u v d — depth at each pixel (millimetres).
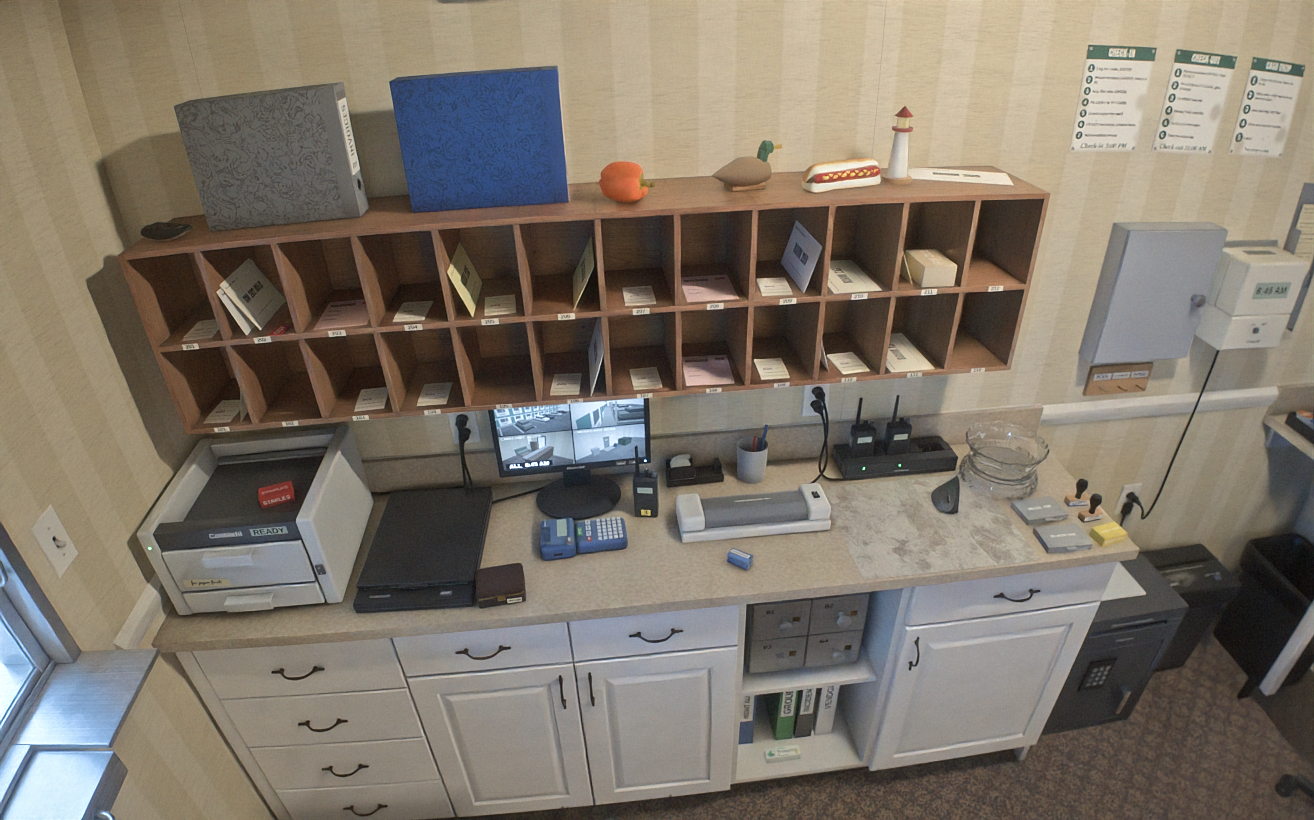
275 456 1670
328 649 1544
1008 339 1590
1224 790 1975
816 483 1748
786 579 1574
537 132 1326
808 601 1758
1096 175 1632
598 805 2076
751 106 1484
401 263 1577
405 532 1672
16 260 1134
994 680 1856
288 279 1347
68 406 1260
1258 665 2262
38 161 1188
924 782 2094
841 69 1461
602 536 1660
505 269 1609
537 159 1352
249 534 1422
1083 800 2003
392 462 1832
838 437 1935
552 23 1363
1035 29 1445
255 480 1636
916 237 1668
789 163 1555
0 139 1085
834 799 2065
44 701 1130
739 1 1374
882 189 1425
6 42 1078
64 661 1200
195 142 1260
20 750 1043
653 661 1667
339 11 1306
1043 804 2005
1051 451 2067
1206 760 2067
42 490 1174
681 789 1964
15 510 1103
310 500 1464
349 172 1325
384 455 1841
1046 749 2157
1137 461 2127
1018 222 1505
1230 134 1601
